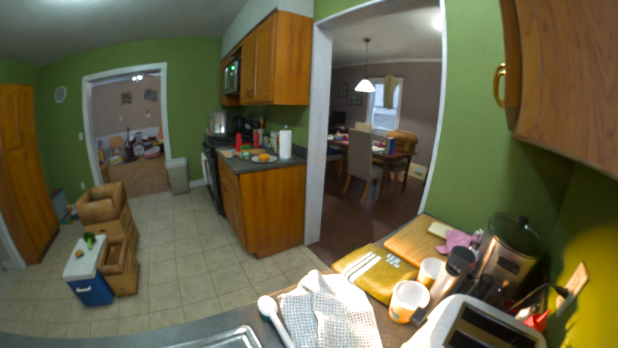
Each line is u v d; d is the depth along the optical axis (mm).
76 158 1771
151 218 2169
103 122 4263
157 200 2643
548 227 390
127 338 235
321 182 1864
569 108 58
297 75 1430
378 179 4031
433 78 3452
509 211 551
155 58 2176
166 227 2051
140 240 1729
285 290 483
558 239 292
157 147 5175
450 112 723
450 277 316
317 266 1748
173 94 2574
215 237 2024
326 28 1361
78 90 1495
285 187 1706
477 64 555
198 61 2613
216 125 2418
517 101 114
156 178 3489
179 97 2650
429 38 2351
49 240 990
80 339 151
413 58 3647
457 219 768
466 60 589
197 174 3240
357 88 3336
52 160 1425
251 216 1600
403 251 613
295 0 1170
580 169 231
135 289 1104
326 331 340
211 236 2030
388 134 3185
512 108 126
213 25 2109
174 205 2567
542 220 417
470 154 682
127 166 4156
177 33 2094
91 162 1974
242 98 1962
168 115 2638
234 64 1893
